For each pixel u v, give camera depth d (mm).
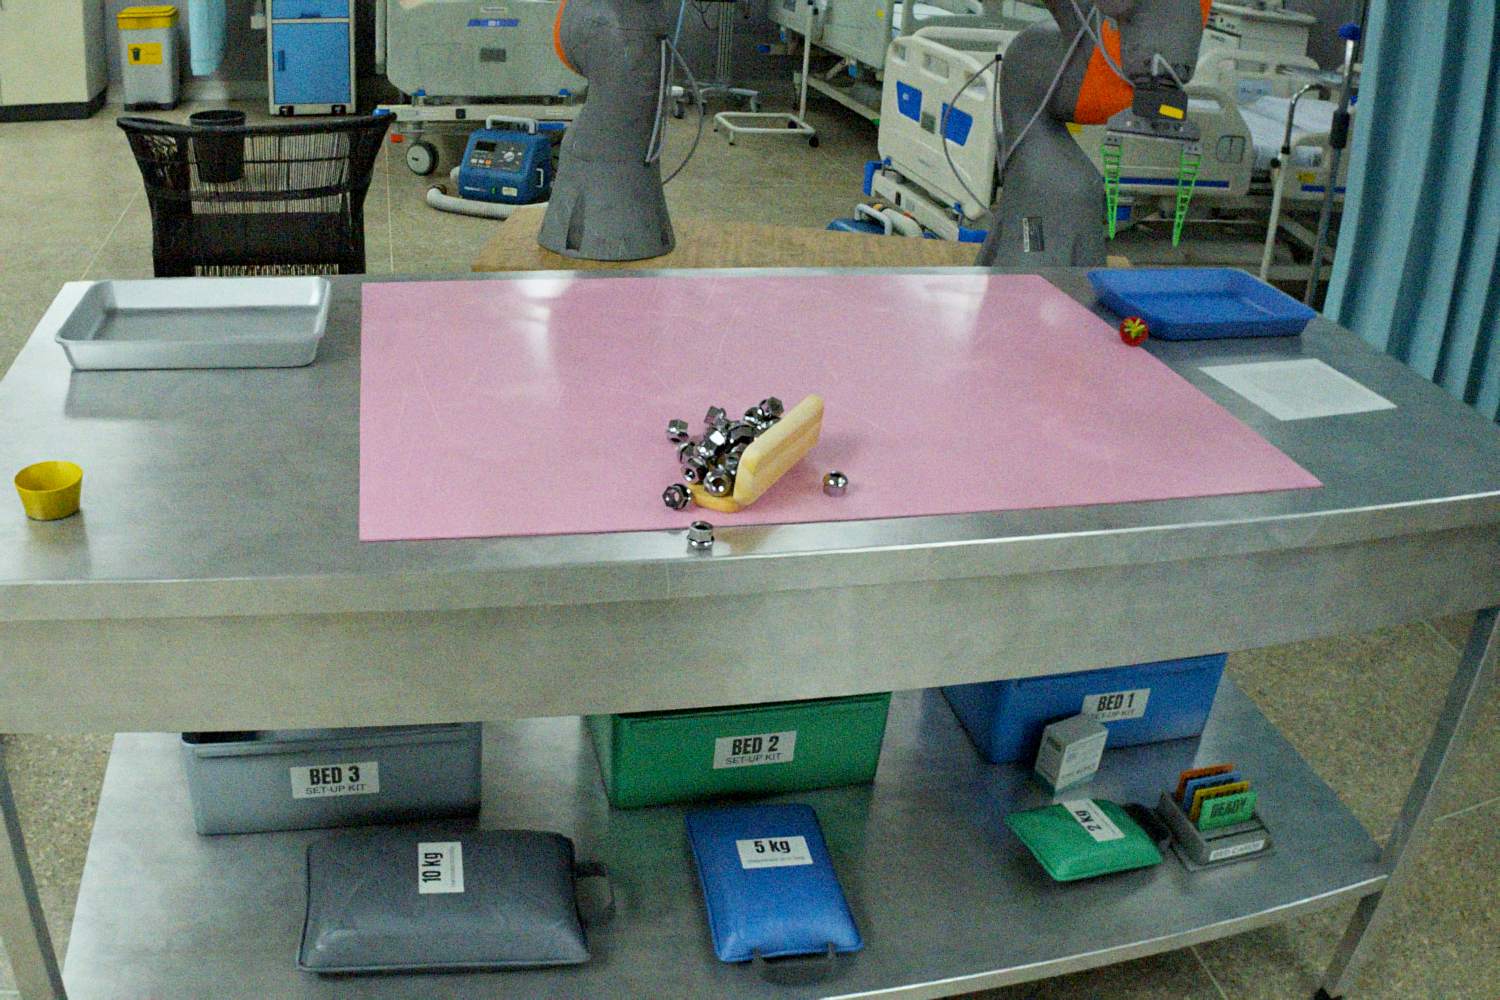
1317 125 4482
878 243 2373
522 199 5417
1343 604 1287
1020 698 1760
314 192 3363
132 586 1054
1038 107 2073
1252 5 5308
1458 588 1316
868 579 1150
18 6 6885
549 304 1700
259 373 1467
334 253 3451
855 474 1265
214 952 1441
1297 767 1763
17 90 7059
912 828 1680
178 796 1697
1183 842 1614
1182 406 1444
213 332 1575
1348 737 2243
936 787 1759
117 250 4886
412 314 1651
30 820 2002
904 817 1701
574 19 2135
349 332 1595
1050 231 2099
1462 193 2467
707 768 1709
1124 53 1585
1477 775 2087
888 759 1819
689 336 1605
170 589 1059
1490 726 2226
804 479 1253
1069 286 1859
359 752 1616
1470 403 2798
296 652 1121
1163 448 1336
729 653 1183
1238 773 1646
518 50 5672
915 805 1724
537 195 5516
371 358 1510
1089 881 1571
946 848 1642
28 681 1097
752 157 6602
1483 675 1386
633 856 1631
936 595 1193
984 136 3925
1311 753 2207
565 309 1683
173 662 1109
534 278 1807
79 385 1420
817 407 1263
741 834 1579
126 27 7225
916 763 1809
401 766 1637
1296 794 1705
